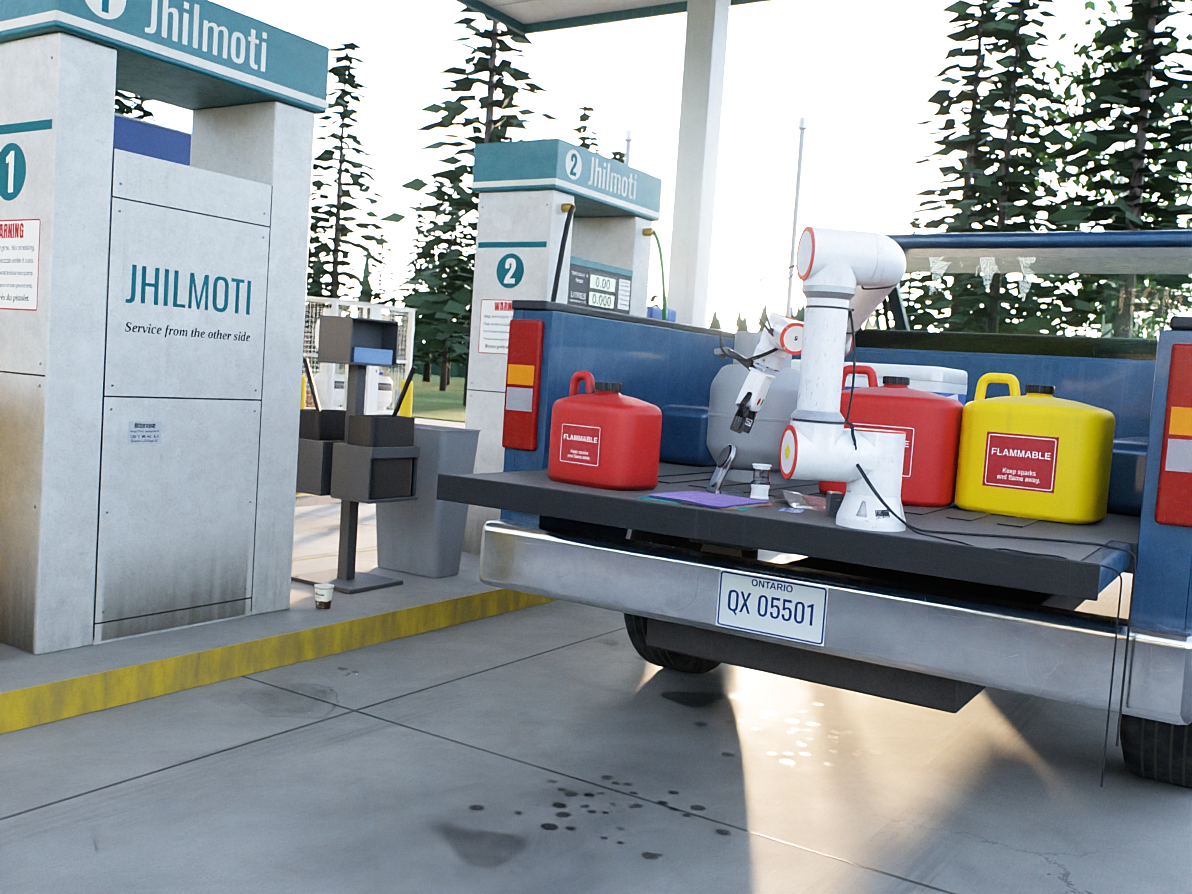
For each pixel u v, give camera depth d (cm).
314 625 415.0
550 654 442.7
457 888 238.3
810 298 230.6
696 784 310.0
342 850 253.0
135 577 378.4
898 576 389.9
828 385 229.5
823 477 232.4
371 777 298.6
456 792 292.2
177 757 303.5
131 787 280.7
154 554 384.0
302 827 263.9
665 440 384.6
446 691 382.5
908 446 289.9
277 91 407.1
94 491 362.4
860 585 267.9
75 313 351.1
